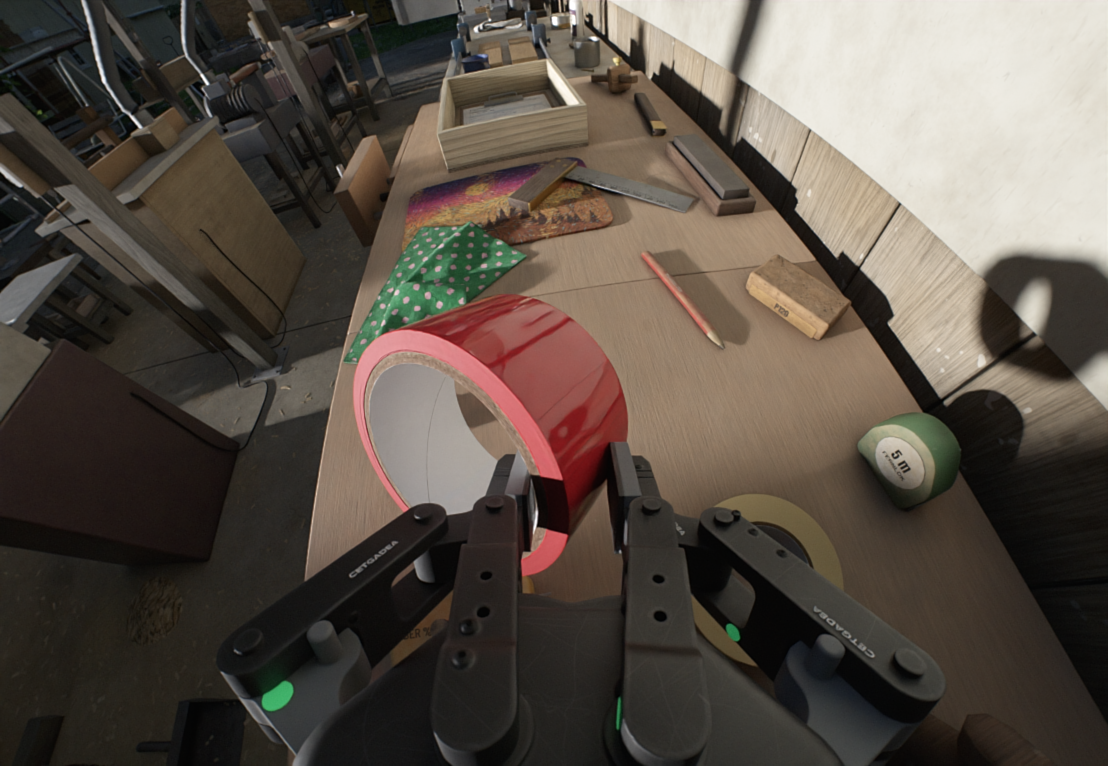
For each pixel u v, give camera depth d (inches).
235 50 150.93
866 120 13.61
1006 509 11.13
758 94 21.37
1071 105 7.13
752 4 18.29
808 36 15.23
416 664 2.26
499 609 2.48
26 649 39.80
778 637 2.75
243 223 61.69
